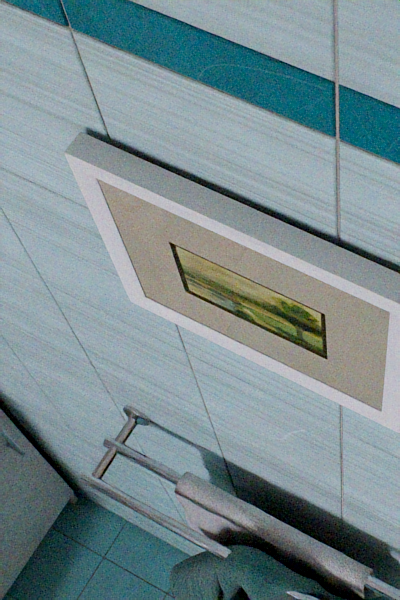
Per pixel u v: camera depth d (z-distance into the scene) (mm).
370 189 602
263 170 649
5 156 857
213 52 564
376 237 648
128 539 2522
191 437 1396
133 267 860
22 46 673
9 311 1316
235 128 622
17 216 975
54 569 2494
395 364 736
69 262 1014
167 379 1203
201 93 608
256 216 687
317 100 552
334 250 673
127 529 2534
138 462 1402
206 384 1135
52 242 988
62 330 1259
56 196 876
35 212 939
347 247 681
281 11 502
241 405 1135
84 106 702
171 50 584
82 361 1345
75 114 720
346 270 665
